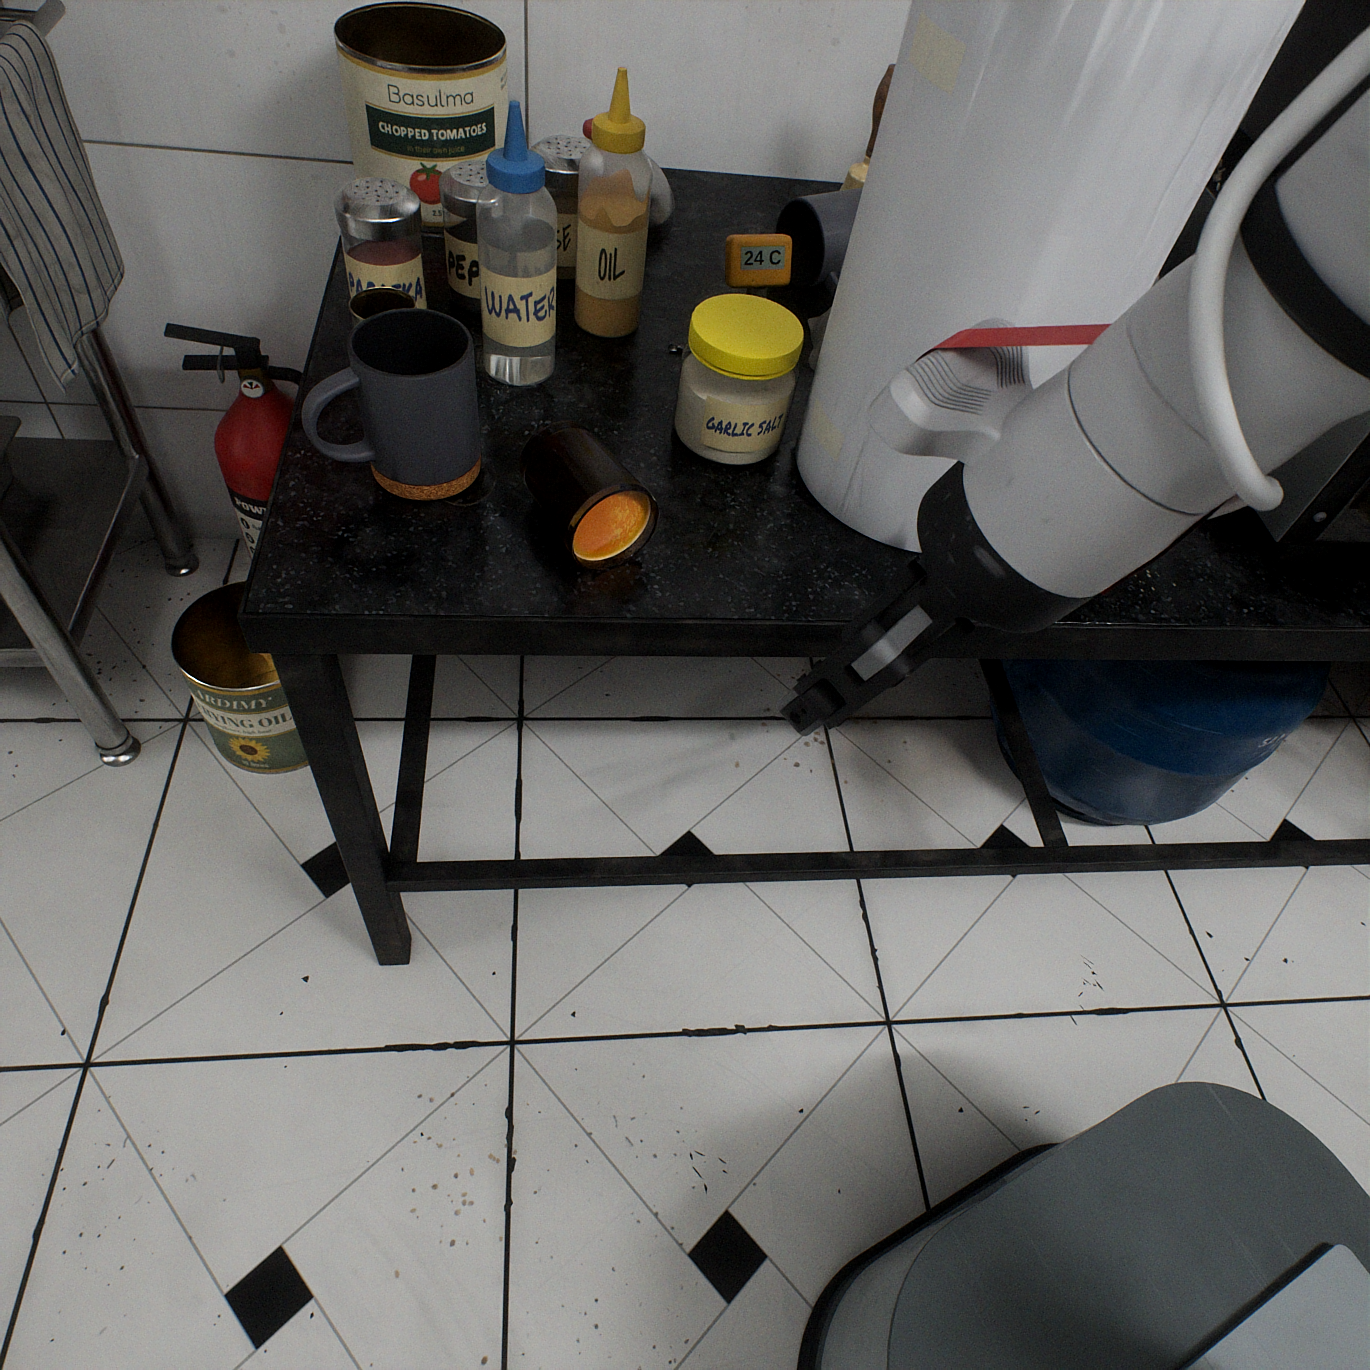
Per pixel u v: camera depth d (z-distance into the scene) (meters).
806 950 1.199
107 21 0.957
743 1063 1.104
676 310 0.928
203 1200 0.957
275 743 1.211
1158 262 0.594
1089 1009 1.196
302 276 1.183
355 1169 0.990
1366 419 0.687
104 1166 0.965
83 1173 0.959
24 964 1.076
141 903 1.135
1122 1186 0.789
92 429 1.330
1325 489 0.728
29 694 1.292
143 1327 0.890
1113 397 0.299
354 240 0.936
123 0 0.944
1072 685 1.187
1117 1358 0.713
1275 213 0.242
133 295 1.183
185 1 0.950
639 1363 0.918
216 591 1.205
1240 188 0.246
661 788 1.321
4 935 1.093
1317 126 0.726
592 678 1.425
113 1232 0.932
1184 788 1.206
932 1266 0.736
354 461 0.693
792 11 1.003
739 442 0.766
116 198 1.091
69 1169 0.960
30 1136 0.973
